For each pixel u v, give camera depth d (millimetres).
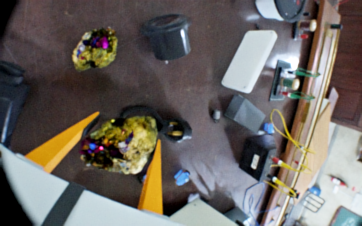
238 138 513
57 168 260
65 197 67
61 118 249
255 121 480
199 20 340
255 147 500
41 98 227
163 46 255
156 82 323
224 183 535
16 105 126
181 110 371
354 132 4146
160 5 290
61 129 252
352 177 4125
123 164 158
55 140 114
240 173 572
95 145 152
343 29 2496
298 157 767
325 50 649
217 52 386
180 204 447
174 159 395
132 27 275
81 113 264
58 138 117
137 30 281
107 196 324
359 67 2352
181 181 394
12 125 124
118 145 156
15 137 215
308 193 3513
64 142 118
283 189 763
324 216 4630
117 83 285
